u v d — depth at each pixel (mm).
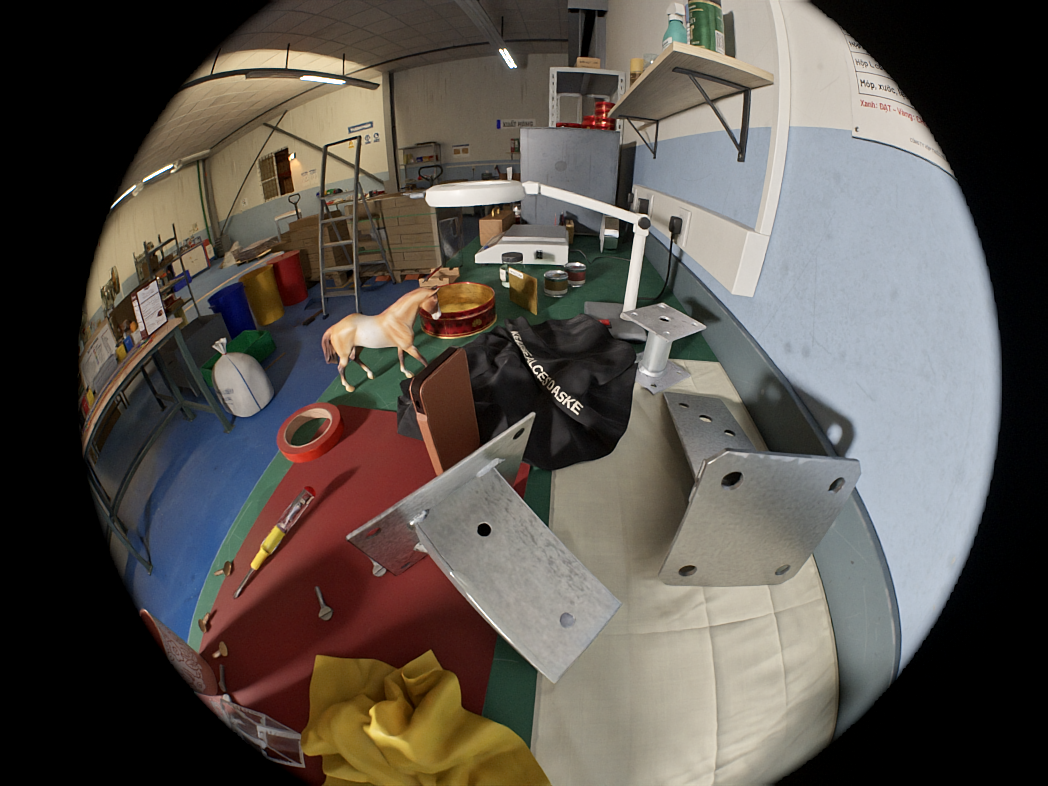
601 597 193
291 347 2260
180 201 5025
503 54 3655
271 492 321
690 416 413
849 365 261
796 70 218
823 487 194
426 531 202
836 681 127
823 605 208
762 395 420
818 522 206
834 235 266
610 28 1620
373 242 3098
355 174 2247
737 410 461
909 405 169
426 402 274
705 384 514
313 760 83
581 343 593
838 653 154
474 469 226
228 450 1353
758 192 421
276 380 1898
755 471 200
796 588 234
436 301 450
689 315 725
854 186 210
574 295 804
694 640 215
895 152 122
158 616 393
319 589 234
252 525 278
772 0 133
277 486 326
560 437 404
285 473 347
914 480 149
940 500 107
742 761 98
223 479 1193
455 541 202
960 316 95
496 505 226
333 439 386
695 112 607
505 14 2945
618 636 227
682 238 666
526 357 520
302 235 3022
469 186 450
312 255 3183
